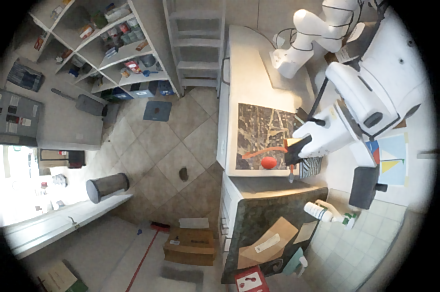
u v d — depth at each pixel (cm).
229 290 39.4
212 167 128.7
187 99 133.9
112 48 48.3
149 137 129.4
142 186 124.6
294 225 37.3
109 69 67.6
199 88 135.3
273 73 47.6
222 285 46.2
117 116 130.4
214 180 127.7
